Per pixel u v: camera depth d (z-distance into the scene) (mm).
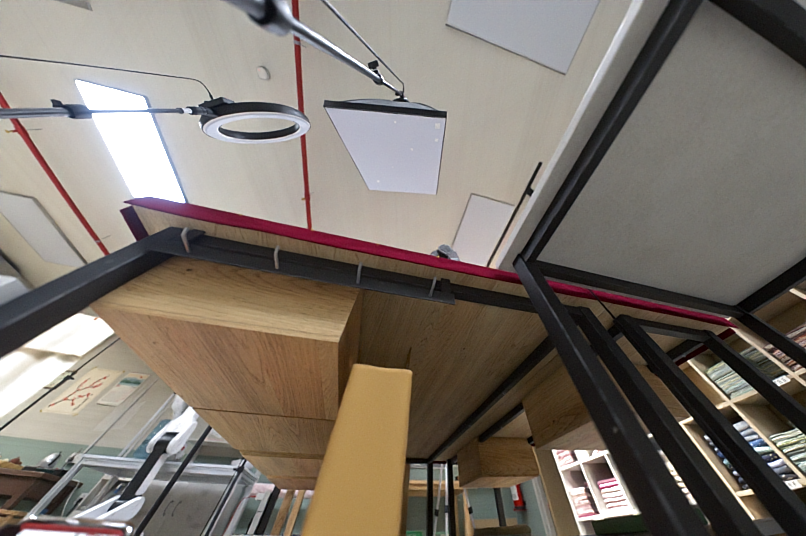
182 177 2389
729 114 340
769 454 1049
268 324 353
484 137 2259
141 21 1651
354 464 260
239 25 1702
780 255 525
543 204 427
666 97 326
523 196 2623
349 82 1955
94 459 1759
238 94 1972
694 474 317
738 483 1138
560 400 778
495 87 2010
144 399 2861
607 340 512
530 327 658
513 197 2658
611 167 388
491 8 1677
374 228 2855
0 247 2830
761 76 310
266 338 352
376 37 1783
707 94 324
